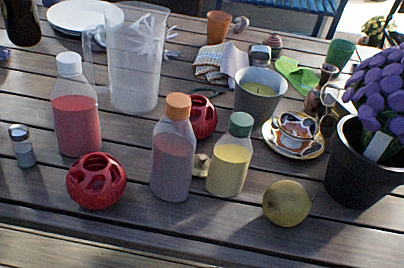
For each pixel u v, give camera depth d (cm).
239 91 77.3
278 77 81.3
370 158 59.2
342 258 58.7
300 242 60.1
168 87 89.2
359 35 287.7
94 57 95.7
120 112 80.1
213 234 59.4
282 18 283.7
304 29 286.8
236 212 63.2
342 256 59.0
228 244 59.0
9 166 65.2
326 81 81.8
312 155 74.2
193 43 107.6
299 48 112.9
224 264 57.0
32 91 82.1
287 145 76.9
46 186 62.9
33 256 132.1
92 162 62.4
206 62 93.4
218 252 57.0
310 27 285.0
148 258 136.5
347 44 99.7
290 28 288.0
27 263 129.9
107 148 71.3
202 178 68.2
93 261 133.2
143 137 74.8
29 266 129.2
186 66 97.5
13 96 80.0
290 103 89.9
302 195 58.2
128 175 66.8
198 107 71.2
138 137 74.7
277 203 57.6
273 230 61.3
